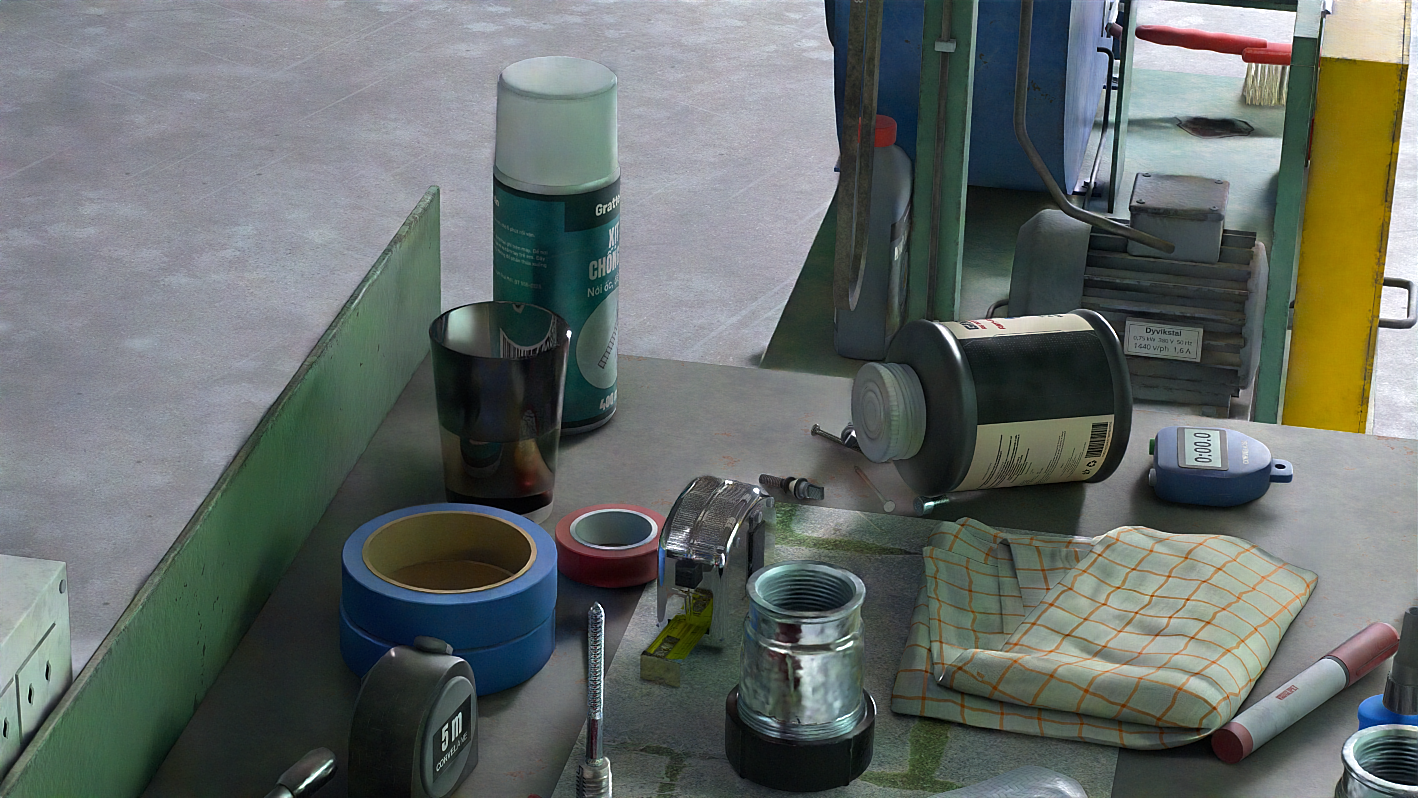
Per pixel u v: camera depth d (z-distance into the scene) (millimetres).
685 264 4196
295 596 1691
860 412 1778
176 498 3618
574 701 1609
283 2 5001
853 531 1764
